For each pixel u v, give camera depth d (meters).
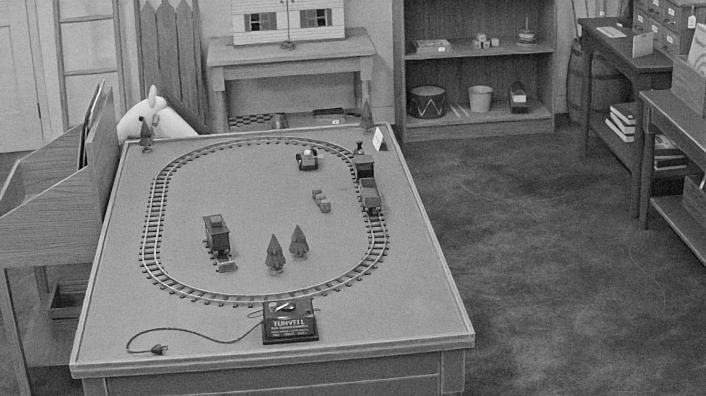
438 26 5.923
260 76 5.438
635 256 4.488
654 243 4.595
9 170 5.669
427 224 3.106
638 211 4.822
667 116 4.203
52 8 5.616
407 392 2.624
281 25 5.514
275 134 3.897
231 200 3.353
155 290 2.810
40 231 3.303
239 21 5.477
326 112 5.846
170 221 3.219
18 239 3.304
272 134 3.895
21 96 5.795
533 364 3.744
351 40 5.604
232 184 3.473
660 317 4.001
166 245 3.064
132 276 2.888
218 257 2.976
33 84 5.777
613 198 5.061
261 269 2.909
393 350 2.524
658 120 4.405
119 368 2.457
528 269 4.420
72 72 5.474
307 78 5.966
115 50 5.761
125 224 3.208
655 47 4.776
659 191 5.119
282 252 3.002
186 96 5.661
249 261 2.956
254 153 3.727
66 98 5.523
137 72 5.828
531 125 5.897
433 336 2.525
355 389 2.602
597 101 5.719
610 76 5.660
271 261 2.863
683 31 4.453
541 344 3.867
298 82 5.969
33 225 3.292
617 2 5.997
